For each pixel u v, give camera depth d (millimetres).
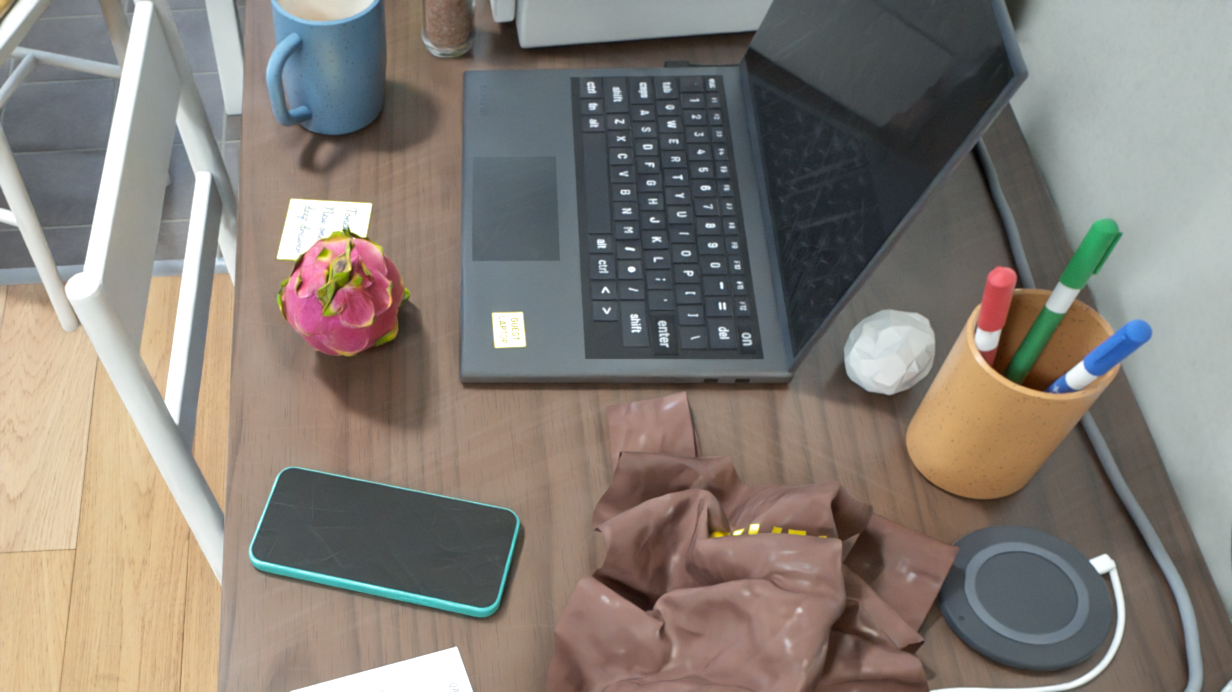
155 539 1580
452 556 663
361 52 789
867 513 626
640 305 741
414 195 816
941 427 651
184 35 2089
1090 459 687
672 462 654
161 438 819
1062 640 622
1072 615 630
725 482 666
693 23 867
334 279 648
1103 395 709
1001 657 621
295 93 823
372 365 745
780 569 568
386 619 657
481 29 899
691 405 719
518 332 736
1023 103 855
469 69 877
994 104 541
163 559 1564
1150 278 720
